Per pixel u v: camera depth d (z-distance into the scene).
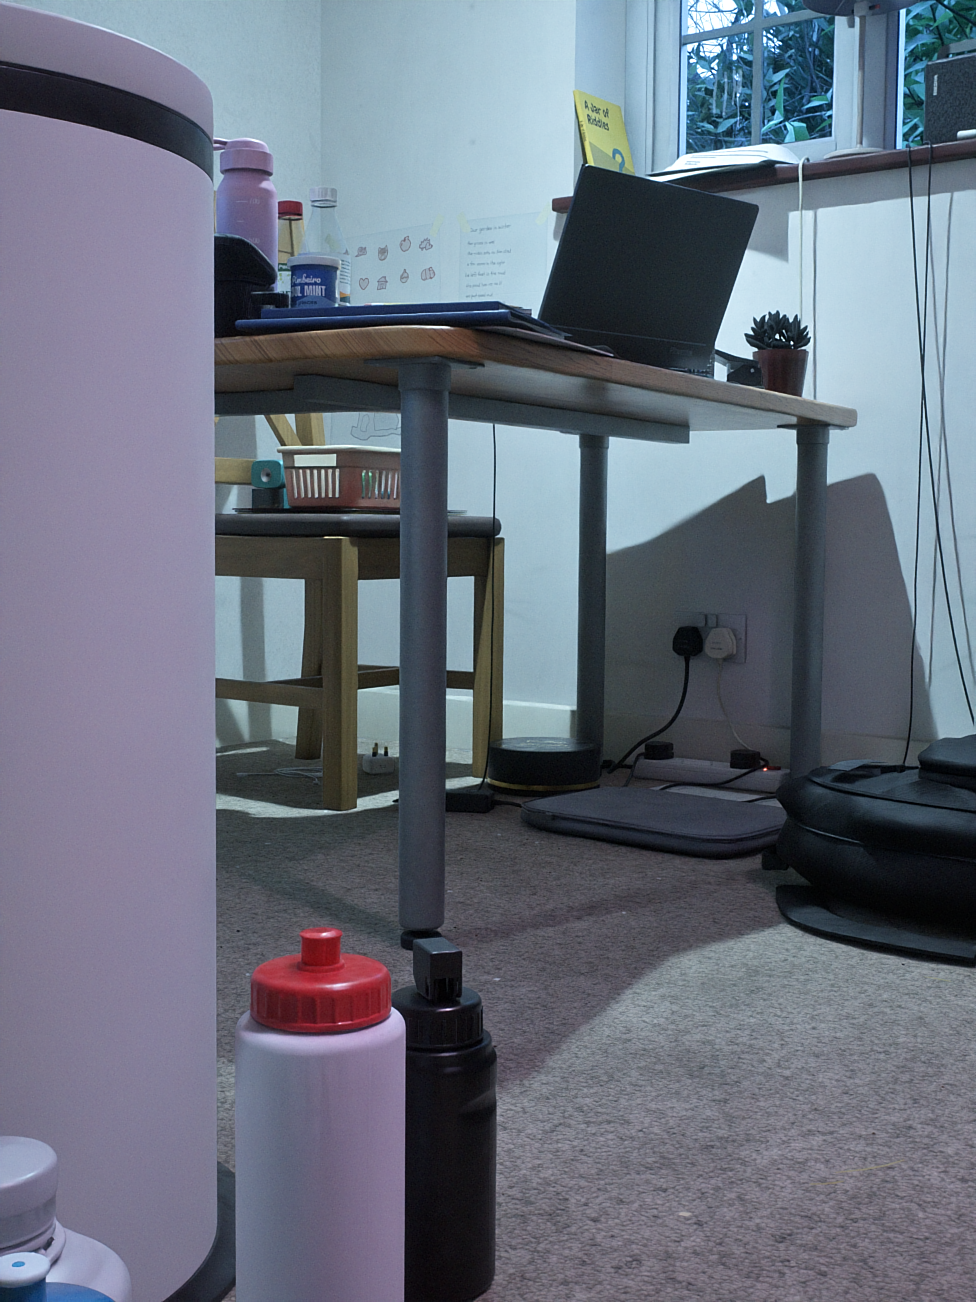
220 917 1.802
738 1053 1.351
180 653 0.865
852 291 2.651
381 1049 0.749
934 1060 1.337
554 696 3.061
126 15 2.927
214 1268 0.922
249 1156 0.752
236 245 1.703
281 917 1.804
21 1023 0.790
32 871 0.788
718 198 2.081
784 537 2.750
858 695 2.683
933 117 2.586
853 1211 1.040
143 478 0.827
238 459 2.808
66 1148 0.810
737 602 2.812
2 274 0.760
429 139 3.172
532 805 2.343
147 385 0.827
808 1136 1.167
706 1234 1.004
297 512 2.693
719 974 1.589
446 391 1.632
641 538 2.924
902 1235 1.005
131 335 0.814
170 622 0.854
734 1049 1.361
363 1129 0.745
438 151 3.160
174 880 0.867
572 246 1.943
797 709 2.615
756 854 2.177
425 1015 0.901
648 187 1.985
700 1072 1.303
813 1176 1.095
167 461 0.845
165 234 0.836
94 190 0.790
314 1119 0.737
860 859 1.763
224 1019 1.431
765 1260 0.969
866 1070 1.311
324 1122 0.737
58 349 0.780
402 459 1.635
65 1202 0.812
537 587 3.071
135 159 0.811
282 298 1.714
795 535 2.610
